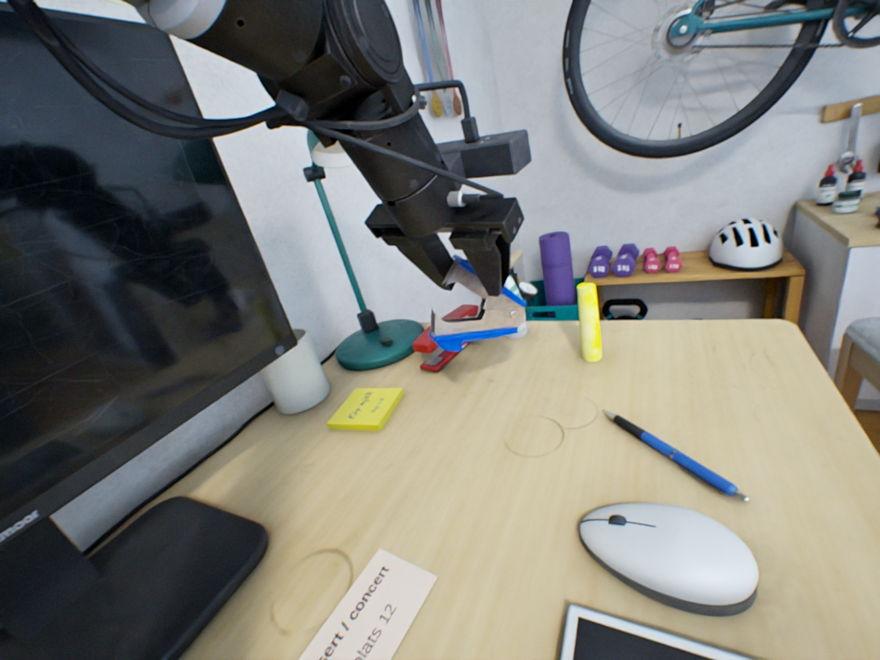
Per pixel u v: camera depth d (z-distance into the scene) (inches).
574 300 64.78
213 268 14.93
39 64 10.72
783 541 10.42
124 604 12.48
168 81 13.57
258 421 21.87
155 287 13.19
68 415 11.22
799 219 54.15
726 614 9.08
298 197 28.44
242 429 21.36
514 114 65.80
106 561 14.27
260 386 25.58
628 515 10.88
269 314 17.10
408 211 11.35
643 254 63.04
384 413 19.18
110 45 12.13
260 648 10.89
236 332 15.74
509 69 63.13
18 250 10.35
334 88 8.56
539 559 11.42
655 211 63.53
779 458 12.67
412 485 15.08
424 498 14.38
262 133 25.86
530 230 73.58
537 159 67.46
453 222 11.79
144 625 11.67
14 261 10.28
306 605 11.71
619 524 10.72
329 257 31.10
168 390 13.53
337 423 19.29
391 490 15.09
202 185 14.58
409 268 41.25
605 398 17.19
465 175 12.96
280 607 11.83
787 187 55.33
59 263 11.06
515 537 12.21
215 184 15.02
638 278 58.19
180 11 5.84
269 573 12.97
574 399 17.60
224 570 12.81
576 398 17.63
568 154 65.10
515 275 53.51
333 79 8.36
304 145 28.96
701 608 9.14
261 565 13.32
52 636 12.01
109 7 18.62
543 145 66.08
